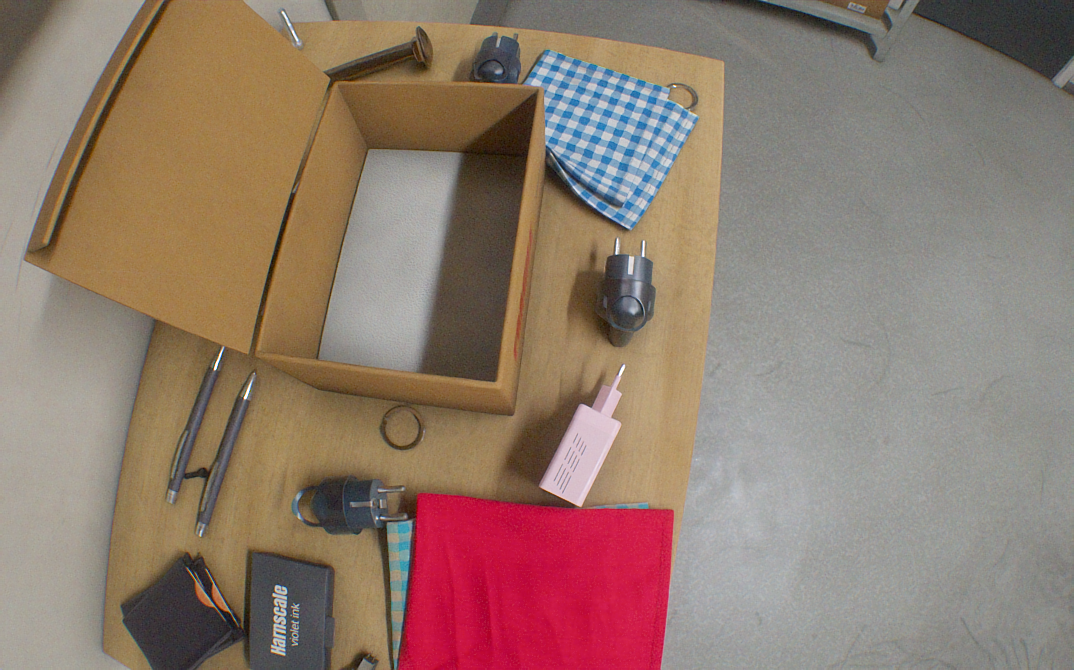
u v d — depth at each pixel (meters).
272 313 0.333
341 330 0.410
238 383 0.421
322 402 0.417
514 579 0.372
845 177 1.371
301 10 0.563
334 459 0.405
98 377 0.371
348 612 0.372
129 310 0.403
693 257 0.446
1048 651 0.970
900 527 1.116
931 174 1.380
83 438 0.354
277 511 0.393
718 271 1.297
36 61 0.240
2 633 0.233
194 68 0.267
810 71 1.475
